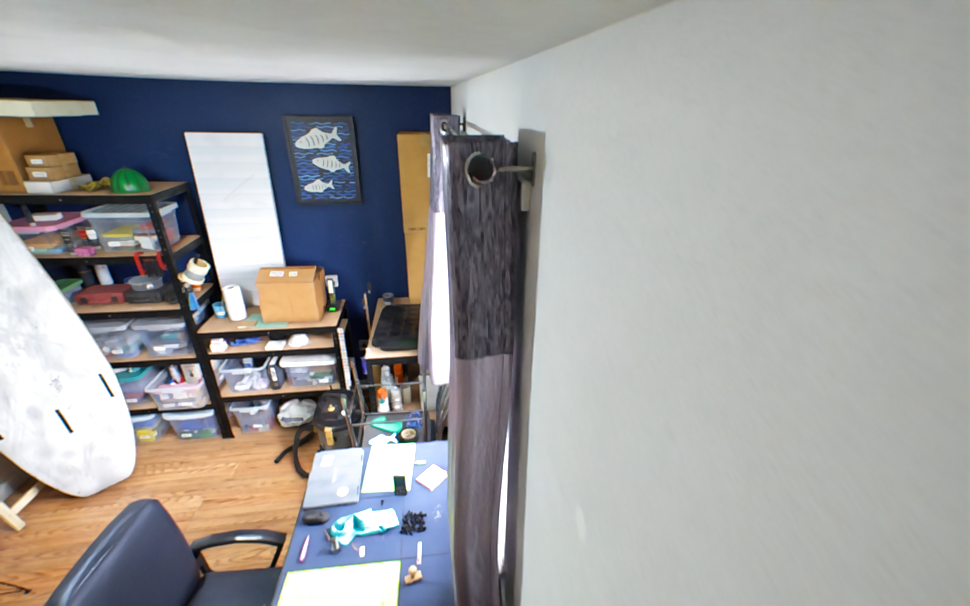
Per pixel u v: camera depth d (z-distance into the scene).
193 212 2.978
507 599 1.449
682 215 0.343
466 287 0.881
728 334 0.297
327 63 1.063
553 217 0.698
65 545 2.526
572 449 0.659
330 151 3.018
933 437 0.178
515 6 0.370
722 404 0.306
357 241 3.343
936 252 0.174
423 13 0.409
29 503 2.778
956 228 0.167
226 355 3.024
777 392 0.256
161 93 2.761
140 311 2.807
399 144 2.783
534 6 0.369
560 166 0.648
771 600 0.270
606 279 0.500
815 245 0.226
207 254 3.135
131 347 2.964
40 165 2.456
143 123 2.815
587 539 0.610
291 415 3.394
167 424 3.392
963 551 0.171
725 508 0.309
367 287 3.395
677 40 0.338
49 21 0.548
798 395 0.241
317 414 2.932
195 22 0.501
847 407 0.213
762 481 0.272
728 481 0.304
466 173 0.787
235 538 1.824
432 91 2.981
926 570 0.184
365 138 3.044
